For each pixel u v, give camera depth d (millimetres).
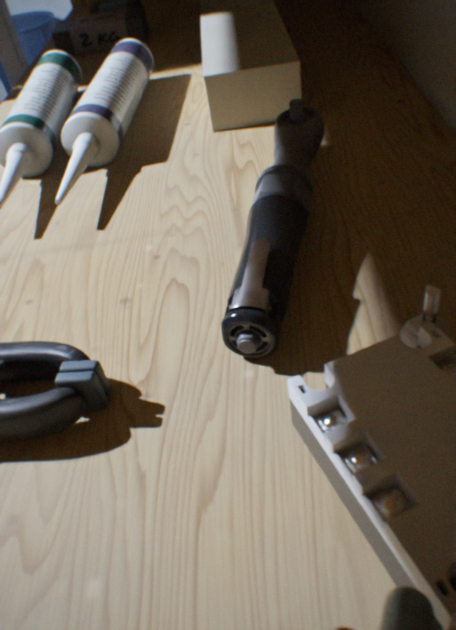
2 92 2135
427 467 206
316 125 433
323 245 370
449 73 461
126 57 586
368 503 205
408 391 233
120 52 595
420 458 209
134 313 344
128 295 359
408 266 343
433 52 492
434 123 480
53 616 216
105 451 270
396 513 201
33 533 243
